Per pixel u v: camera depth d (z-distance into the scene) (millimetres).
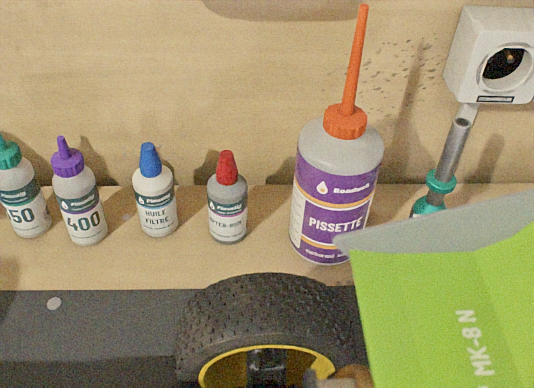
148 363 402
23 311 427
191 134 511
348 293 456
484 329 208
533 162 565
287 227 508
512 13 422
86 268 463
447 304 215
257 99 486
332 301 314
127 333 419
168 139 513
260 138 520
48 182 544
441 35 449
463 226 222
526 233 223
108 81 462
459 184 562
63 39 430
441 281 223
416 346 201
